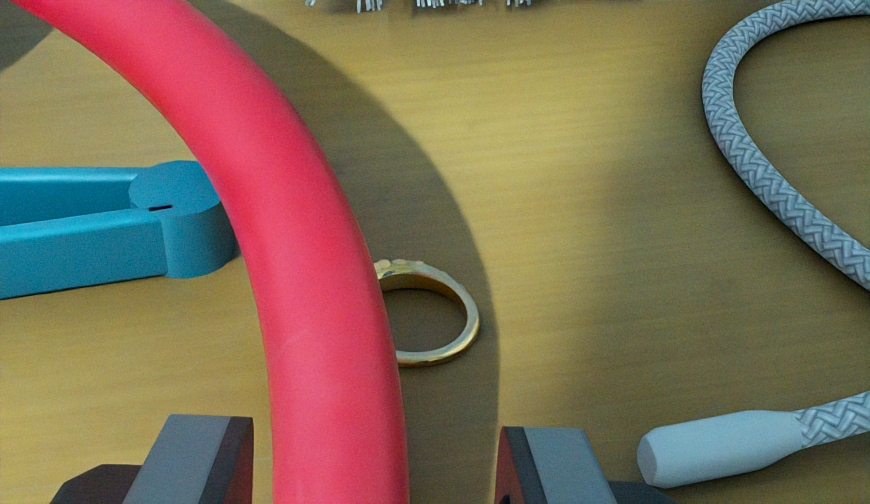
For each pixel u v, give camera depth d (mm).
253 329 232
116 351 227
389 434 186
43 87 285
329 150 271
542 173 267
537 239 252
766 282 244
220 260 242
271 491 205
